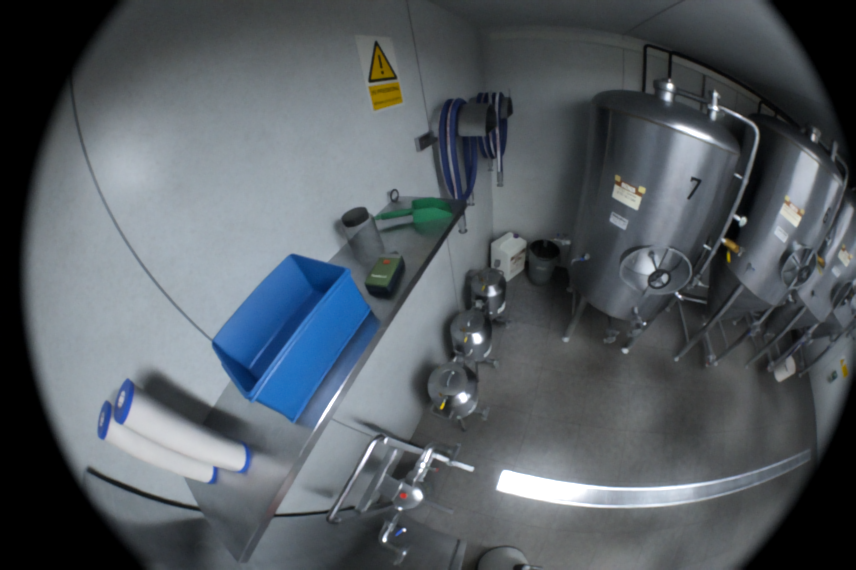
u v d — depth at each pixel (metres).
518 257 2.324
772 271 0.469
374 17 0.472
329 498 0.672
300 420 0.308
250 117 0.317
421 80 0.813
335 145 0.554
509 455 1.273
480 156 1.716
